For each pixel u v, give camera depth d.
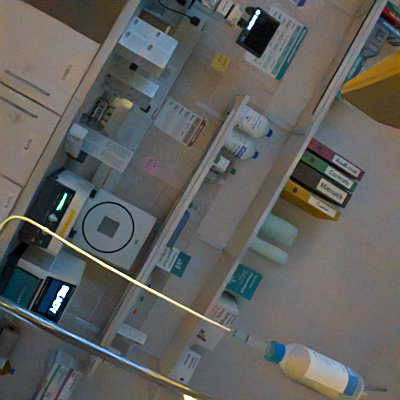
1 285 1.867
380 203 2.530
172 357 2.323
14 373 2.407
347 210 2.510
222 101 2.319
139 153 2.305
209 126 2.330
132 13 1.616
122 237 2.191
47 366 2.425
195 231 2.406
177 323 2.482
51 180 1.745
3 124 1.636
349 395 0.783
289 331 2.579
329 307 2.589
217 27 2.257
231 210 2.422
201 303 2.342
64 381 2.282
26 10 1.582
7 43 1.592
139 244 2.217
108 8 2.134
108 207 2.150
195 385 2.557
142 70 2.243
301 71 2.355
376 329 2.657
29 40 1.601
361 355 2.672
